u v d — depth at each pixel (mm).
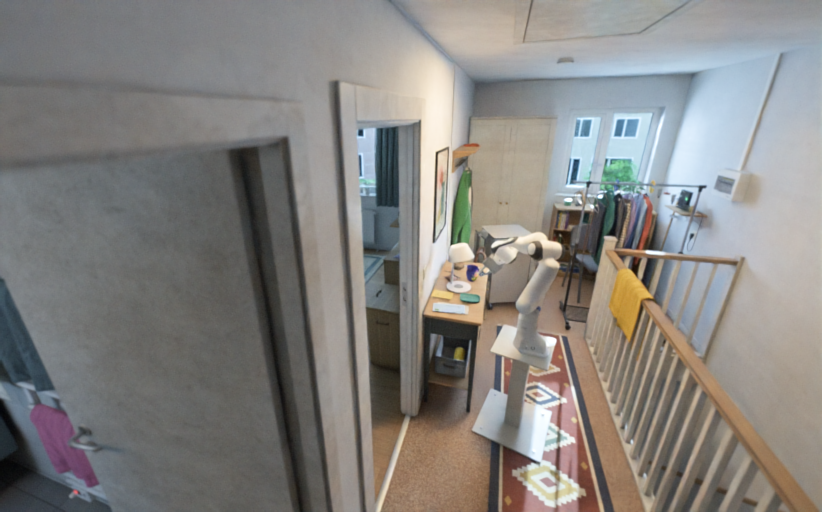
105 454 1213
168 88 455
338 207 971
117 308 932
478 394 2661
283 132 673
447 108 2560
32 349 1314
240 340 877
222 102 523
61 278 936
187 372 964
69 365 1071
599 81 3959
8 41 307
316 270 852
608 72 3483
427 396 2581
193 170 729
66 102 338
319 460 1013
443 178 2621
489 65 2882
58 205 845
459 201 3294
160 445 1121
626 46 2173
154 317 914
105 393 1083
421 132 1784
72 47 352
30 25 320
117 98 382
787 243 2279
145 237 822
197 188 743
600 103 4028
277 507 1106
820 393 1959
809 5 1395
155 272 856
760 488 2301
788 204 2301
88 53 365
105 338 987
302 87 748
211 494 1161
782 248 2315
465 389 2440
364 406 1313
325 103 848
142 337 952
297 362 897
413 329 2215
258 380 915
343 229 1017
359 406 1263
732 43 2132
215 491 1149
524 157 3970
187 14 471
